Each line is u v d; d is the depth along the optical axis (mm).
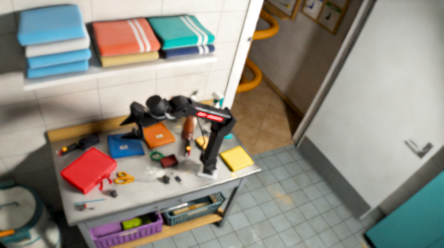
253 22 1572
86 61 1076
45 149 1628
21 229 1441
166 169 1581
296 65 3252
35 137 1530
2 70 1167
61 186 1396
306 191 2674
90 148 1595
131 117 1185
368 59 2055
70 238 2020
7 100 1286
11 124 1394
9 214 1468
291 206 2535
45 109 1430
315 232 2377
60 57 1008
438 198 1685
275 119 3321
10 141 1467
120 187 1455
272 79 3690
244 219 2382
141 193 1452
